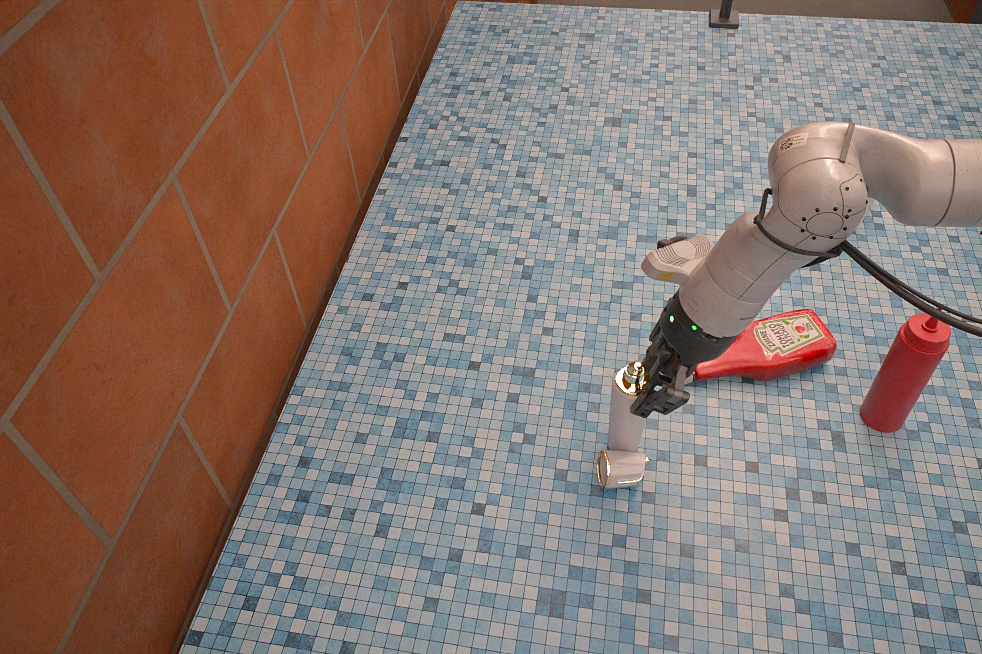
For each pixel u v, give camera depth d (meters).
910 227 1.239
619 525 0.921
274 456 1.003
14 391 0.626
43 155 0.634
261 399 1.095
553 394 1.051
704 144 1.404
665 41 1.646
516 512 0.937
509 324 1.137
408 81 1.697
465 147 1.426
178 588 0.915
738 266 0.698
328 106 1.244
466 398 1.052
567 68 1.591
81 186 0.683
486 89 1.551
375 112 1.487
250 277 1.026
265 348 1.093
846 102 1.473
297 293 1.189
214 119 0.897
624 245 1.238
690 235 1.247
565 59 1.614
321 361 1.105
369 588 0.882
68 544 0.710
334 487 0.970
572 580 0.879
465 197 1.332
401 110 1.664
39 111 0.625
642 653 0.823
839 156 0.621
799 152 0.634
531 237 1.259
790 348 1.027
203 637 0.853
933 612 0.840
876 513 0.918
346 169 1.356
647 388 0.850
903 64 1.552
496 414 1.033
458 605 0.865
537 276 1.200
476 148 1.423
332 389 1.071
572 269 1.207
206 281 0.913
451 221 1.292
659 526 0.918
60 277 0.667
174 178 0.826
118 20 0.712
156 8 0.767
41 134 0.630
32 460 0.654
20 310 0.625
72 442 0.702
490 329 1.132
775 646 0.823
